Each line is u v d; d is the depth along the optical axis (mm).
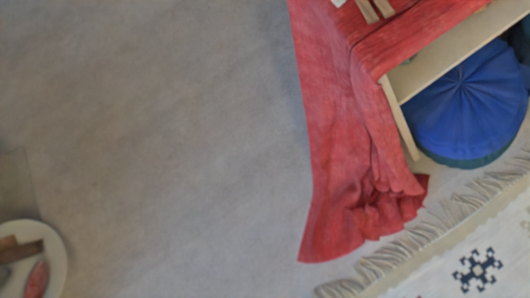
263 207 1637
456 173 1647
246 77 1791
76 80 1816
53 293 1550
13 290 1572
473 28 1155
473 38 1146
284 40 1833
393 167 1295
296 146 1700
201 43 1844
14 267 1595
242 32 1852
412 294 1528
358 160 1614
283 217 1624
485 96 1380
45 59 1849
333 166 1625
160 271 1585
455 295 1521
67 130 1754
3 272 1585
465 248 1566
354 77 914
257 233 1611
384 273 1547
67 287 1580
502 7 1169
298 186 1655
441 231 1589
